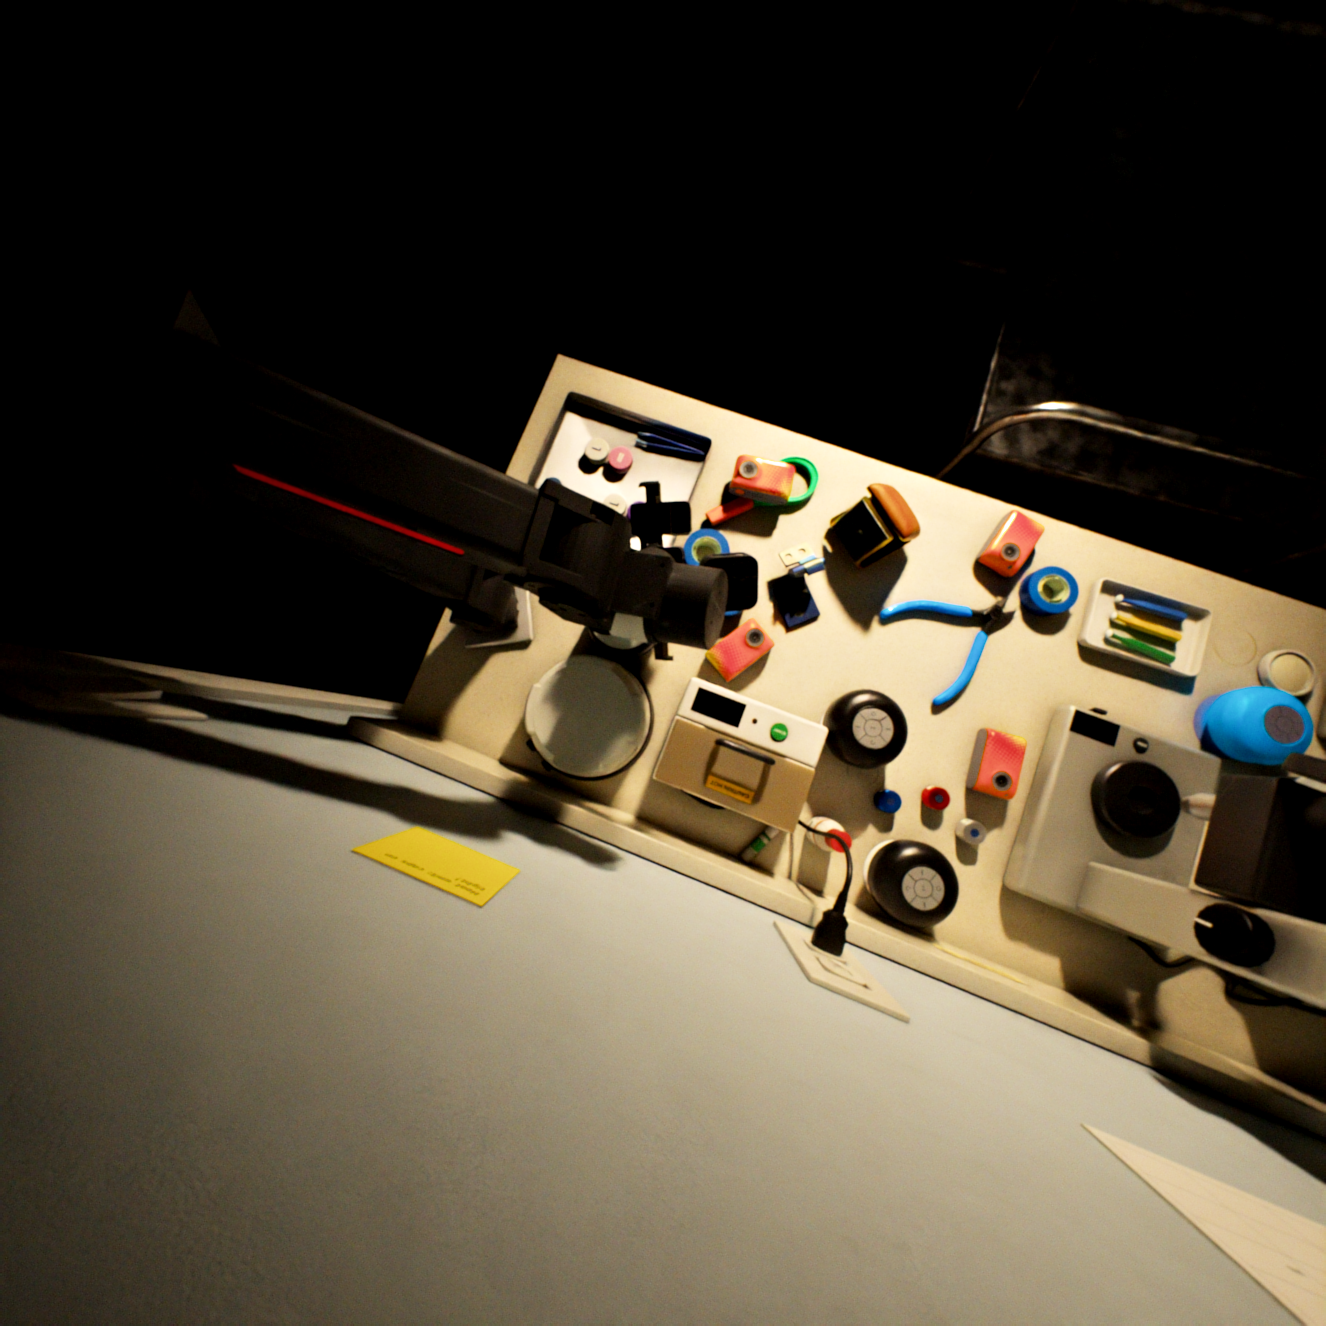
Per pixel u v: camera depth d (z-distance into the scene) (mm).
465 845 355
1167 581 632
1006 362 836
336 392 1583
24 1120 101
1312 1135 468
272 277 1278
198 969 155
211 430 255
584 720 573
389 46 1535
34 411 975
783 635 642
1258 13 885
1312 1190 333
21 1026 118
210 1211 98
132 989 139
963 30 1752
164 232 1050
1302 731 550
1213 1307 183
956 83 1768
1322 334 822
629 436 679
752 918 458
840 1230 152
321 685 1584
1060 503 1322
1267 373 817
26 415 967
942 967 494
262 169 1337
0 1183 90
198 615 1508
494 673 649
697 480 648
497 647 653
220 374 257
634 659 645
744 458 631
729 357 1671
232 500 352
